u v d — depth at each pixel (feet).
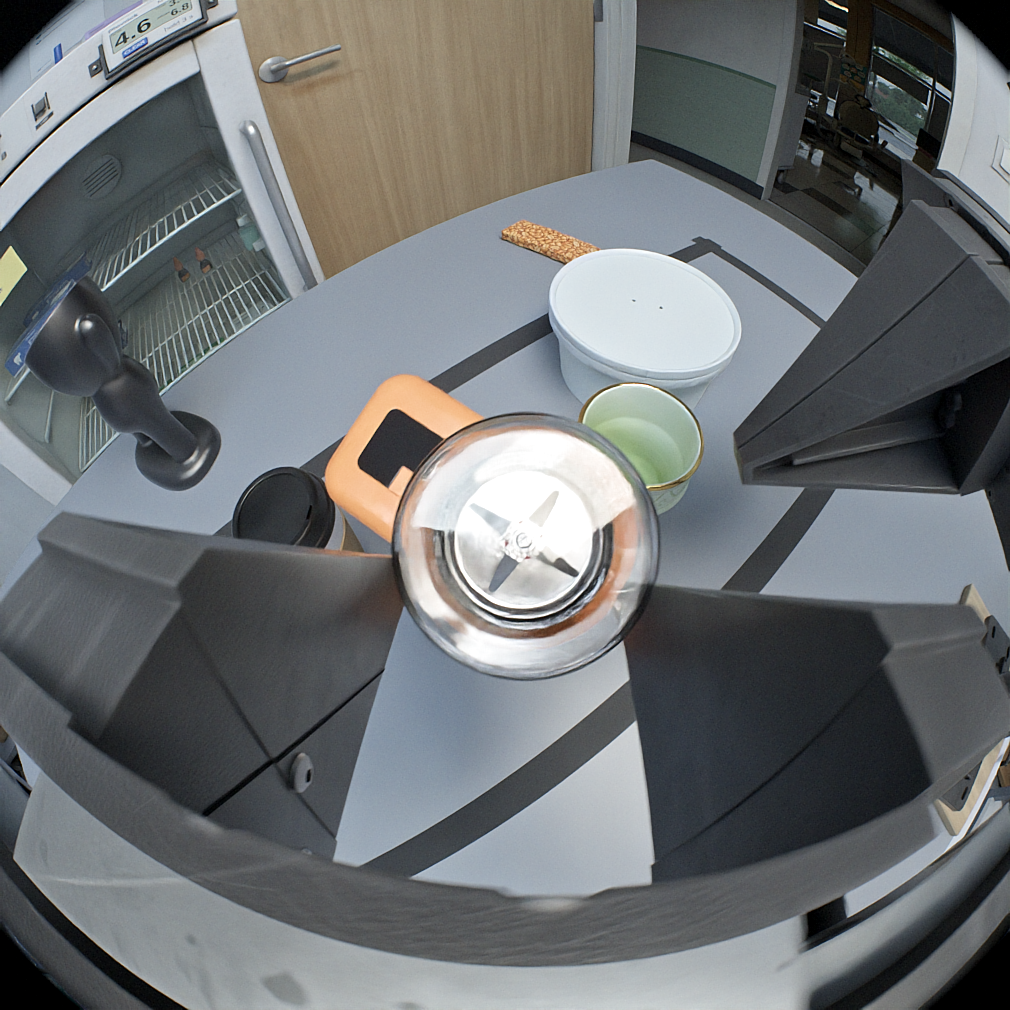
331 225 2.779
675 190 1.859
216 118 0.912
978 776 0.512
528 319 1.383
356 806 0.786
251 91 0.902
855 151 9.069
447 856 0.731
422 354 1.338
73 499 1.217
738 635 0.186
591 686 0.892
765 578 0.963
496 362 1.301
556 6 1.993
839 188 7.415
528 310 1.404
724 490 1.075
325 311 1.491
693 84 5.228
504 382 1.265
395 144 2.561
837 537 0.990
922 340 0.194
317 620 0.188
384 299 1.487
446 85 2.341
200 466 1.167
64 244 1.521
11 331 1.120
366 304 1.483
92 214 1.566
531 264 1.529
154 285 2.444
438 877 0.707
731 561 0.990
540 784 0.802
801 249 1.626
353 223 2.898
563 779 0.804
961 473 0.242
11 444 1.033
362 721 0.266
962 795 0.497
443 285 1.497
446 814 0.779
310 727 0.177
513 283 1.477
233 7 0.482
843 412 0.264
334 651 0.212
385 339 1.384
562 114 3.200
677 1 3.525
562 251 1.489
